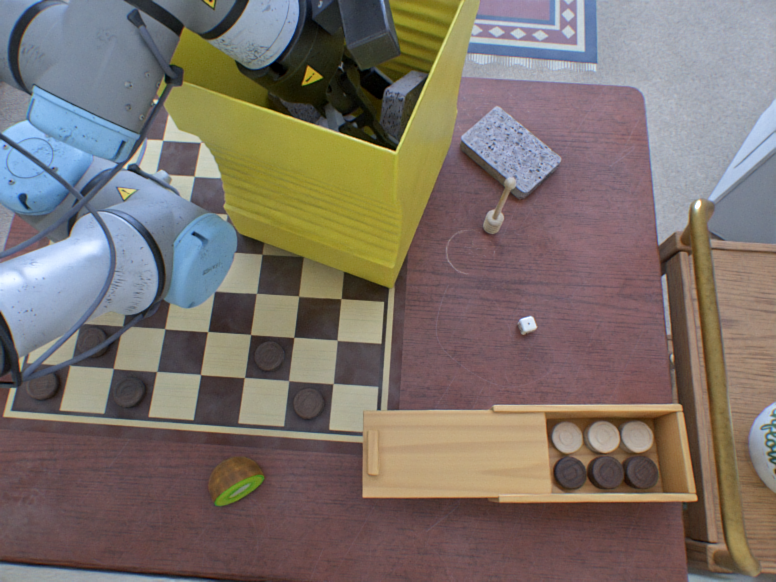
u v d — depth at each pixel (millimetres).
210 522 604
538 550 594
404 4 551
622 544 596
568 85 776
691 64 1680
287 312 676
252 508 608
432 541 597
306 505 609
